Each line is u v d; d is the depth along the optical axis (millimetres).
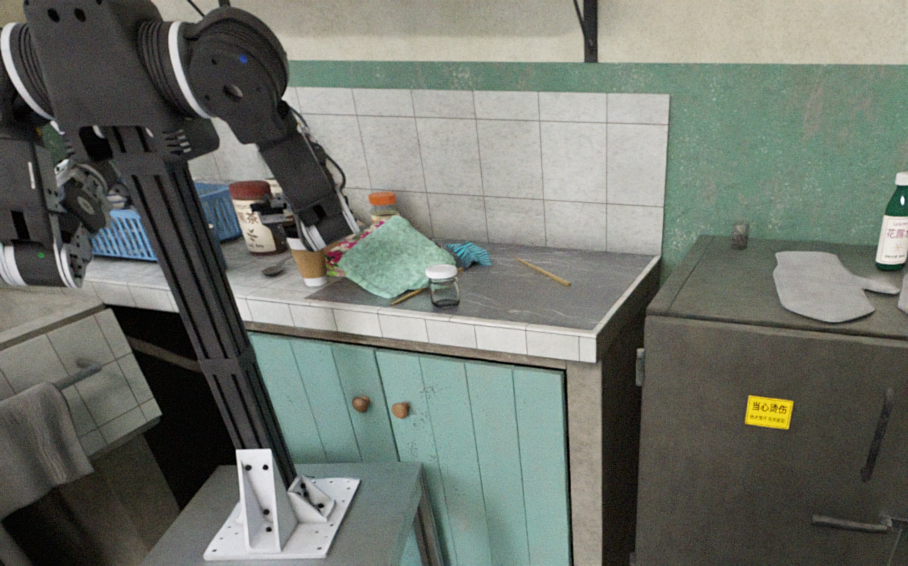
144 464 1452
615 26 1253
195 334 1006
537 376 1217
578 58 1303
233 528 1228
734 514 1207
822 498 1132
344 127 1517
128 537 1491
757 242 1339
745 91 1254
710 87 1267
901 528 1113
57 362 1199
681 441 1146
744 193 1360
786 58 1206
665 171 1374
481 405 1296
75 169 1001
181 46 783
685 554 1301
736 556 1266
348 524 1251
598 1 1238
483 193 1514
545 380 1218
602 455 1313
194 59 772
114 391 1310
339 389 1382
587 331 1130
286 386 1422
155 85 793
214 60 773
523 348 1173
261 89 802
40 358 1171
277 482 1160
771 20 1179
